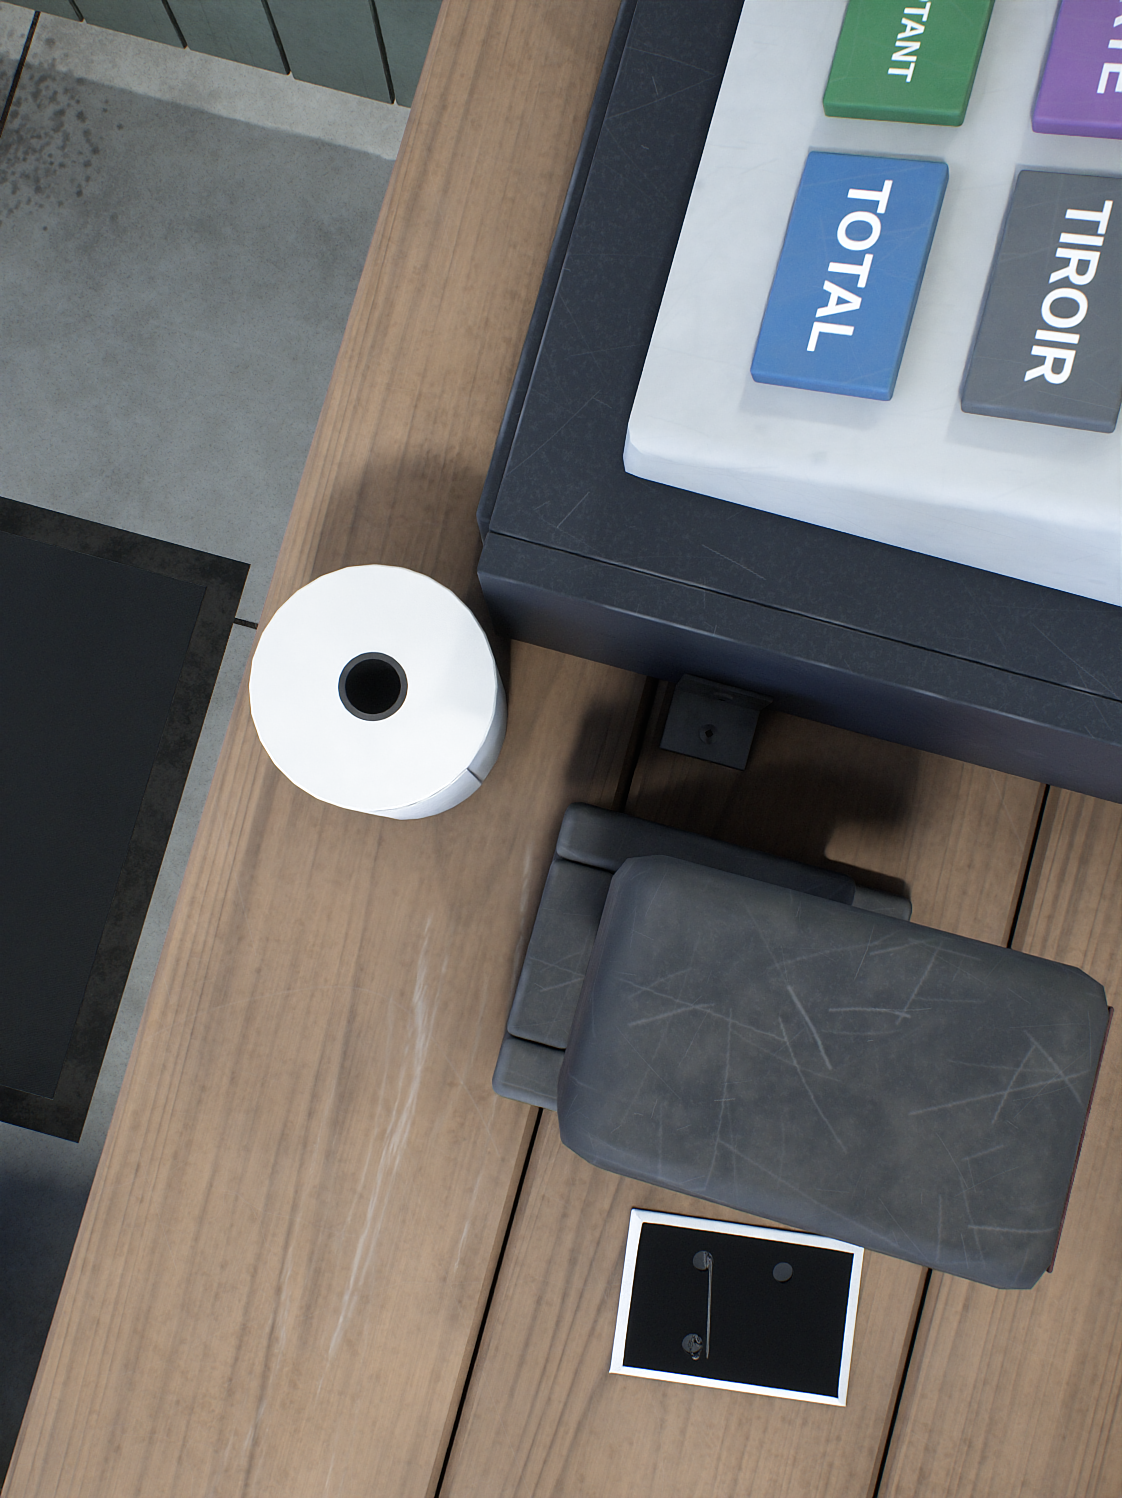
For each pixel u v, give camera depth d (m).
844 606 0.371
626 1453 0.453
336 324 1.432
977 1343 0.456
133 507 1.415
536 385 0.376
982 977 0.284
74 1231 1.353
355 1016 0.465
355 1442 0.453
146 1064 0.463
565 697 0.474
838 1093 0.284
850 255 0.328
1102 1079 0.463
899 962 0.286
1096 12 0.320
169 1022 0.465
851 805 0.471
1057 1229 0.281
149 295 1.434
